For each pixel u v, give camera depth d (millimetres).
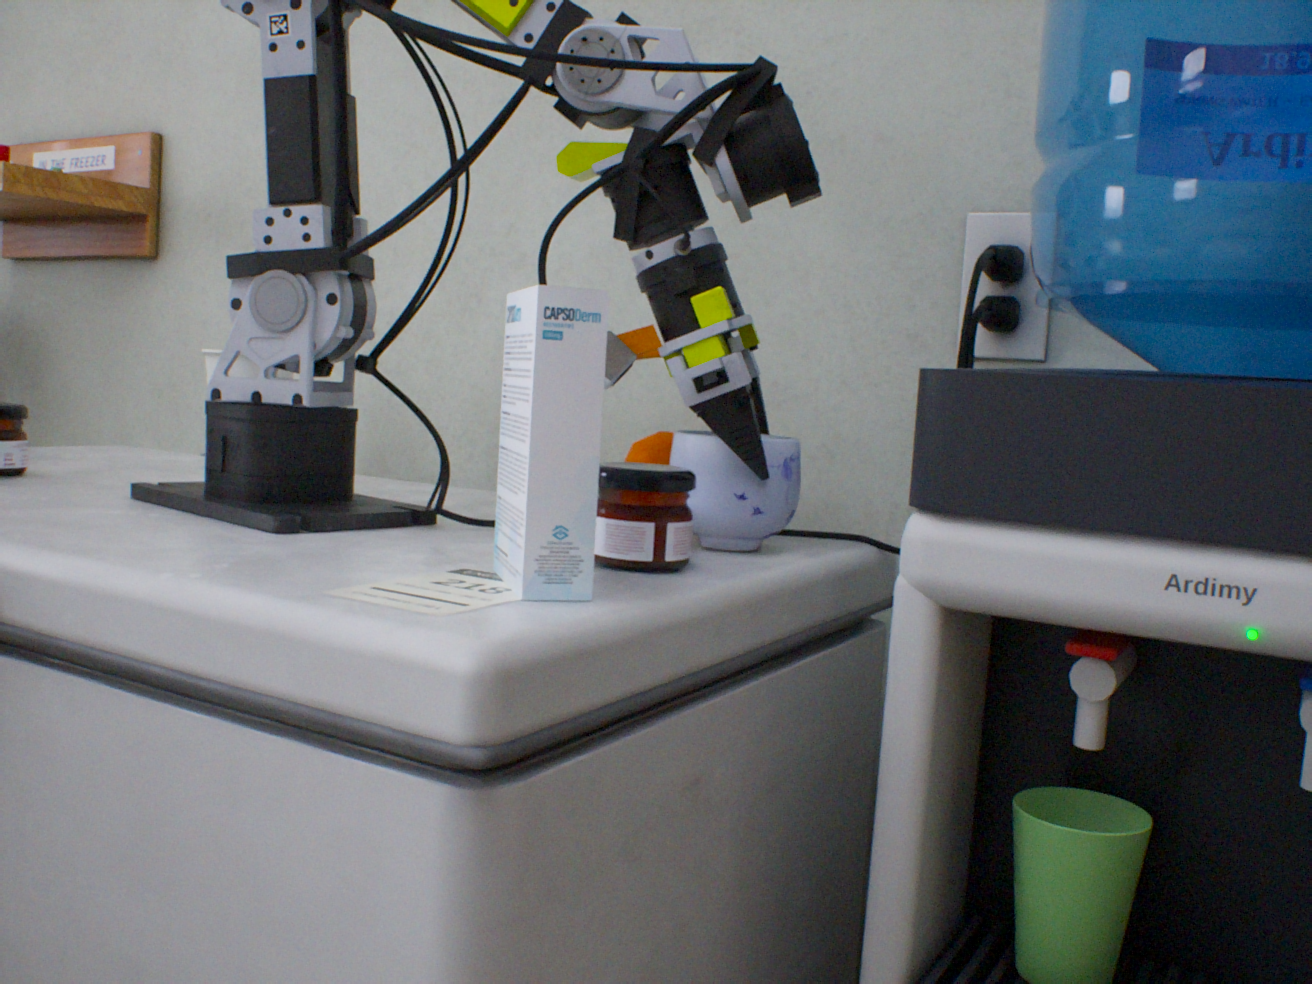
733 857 706
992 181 954
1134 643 679
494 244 1201
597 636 553
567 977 557
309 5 796
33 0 1560
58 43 1536
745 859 721
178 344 1445
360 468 1306
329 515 774
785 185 774
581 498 587
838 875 870
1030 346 941
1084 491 577
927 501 619
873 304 1009
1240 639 549
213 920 578
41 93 1559
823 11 1016
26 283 1594
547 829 530
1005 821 722
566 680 531
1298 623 533
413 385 1263
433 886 506
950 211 972
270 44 803
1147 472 562
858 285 1014
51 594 622
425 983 511
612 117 787
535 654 511
